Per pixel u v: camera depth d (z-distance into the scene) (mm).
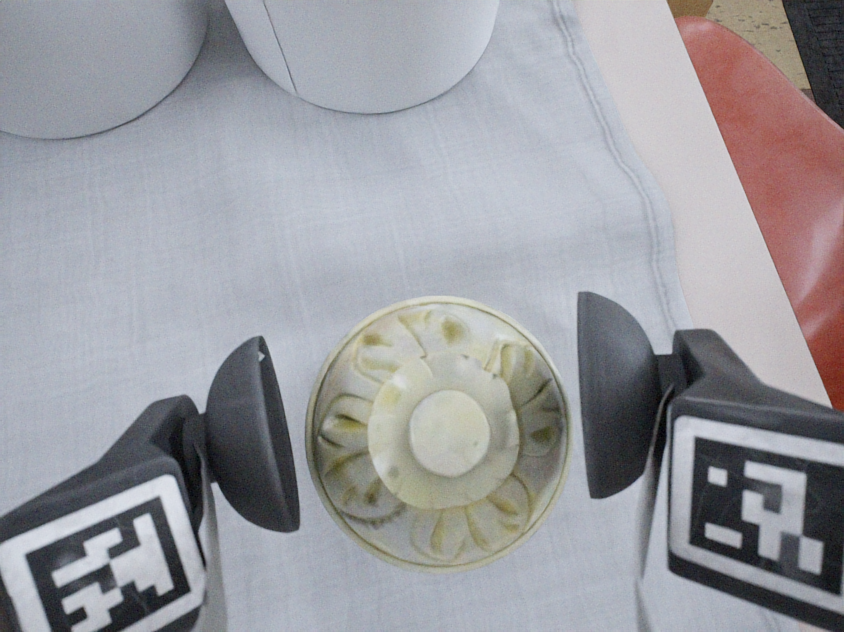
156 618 56
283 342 142
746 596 51
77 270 145
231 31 166
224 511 132
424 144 159
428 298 112
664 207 148
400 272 142
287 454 108
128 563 55
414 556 93
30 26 117
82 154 154
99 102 145
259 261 139
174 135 156
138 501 57
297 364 141
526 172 157
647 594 131
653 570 132
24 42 119
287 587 128
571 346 145
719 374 59
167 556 58
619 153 159
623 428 69
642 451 72
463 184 154
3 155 153
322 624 126
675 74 169
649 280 150
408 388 88
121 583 55
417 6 121
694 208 158
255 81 159
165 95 158
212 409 78
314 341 142
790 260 478
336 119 160
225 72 159
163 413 77
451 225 144
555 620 128
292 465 107
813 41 1064
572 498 135
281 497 74
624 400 69
